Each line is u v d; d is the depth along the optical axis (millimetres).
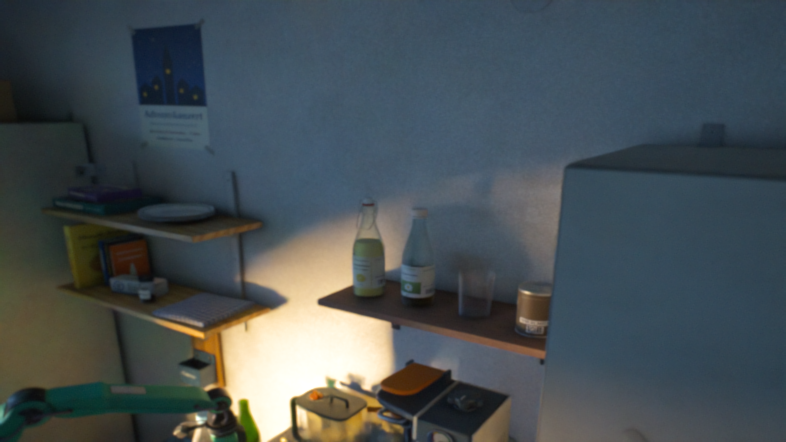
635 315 609
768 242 526
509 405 1084
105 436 2094
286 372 1646
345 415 1366
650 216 575
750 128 896
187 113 1578
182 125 1602
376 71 1226
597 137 1022
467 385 1122
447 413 1019
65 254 1856
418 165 1232
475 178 1169
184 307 1538
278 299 1582
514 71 1069
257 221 1514
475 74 1111
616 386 641
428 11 1128
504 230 1165
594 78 999
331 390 1486
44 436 1896
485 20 1073
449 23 1112
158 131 1665
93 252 1749
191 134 1592
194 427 1222
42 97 1950
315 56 1300
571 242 625
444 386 1118
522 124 1088
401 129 1231
